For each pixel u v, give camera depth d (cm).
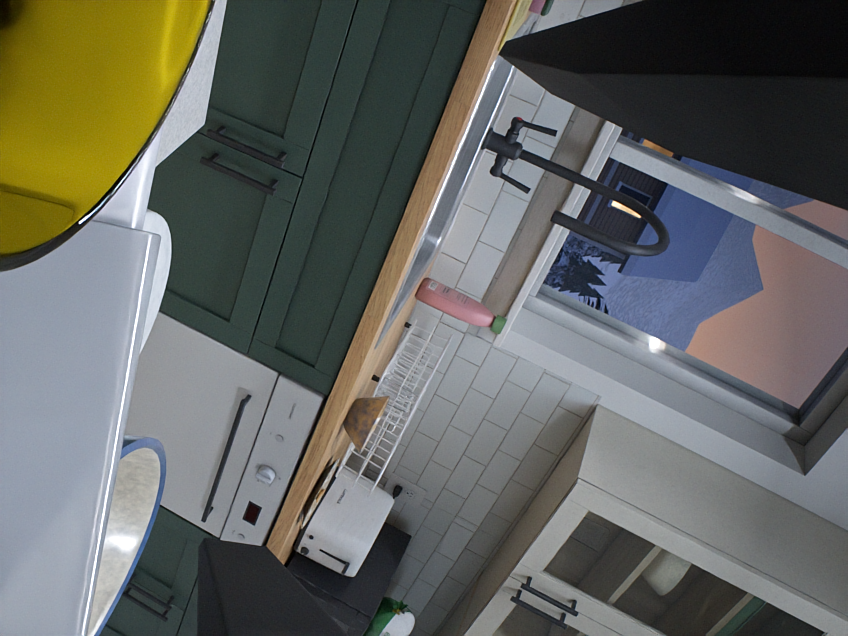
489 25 136.0
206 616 9.7
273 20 157.0
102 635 289.7
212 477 224.0
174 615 263.2
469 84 142.4
